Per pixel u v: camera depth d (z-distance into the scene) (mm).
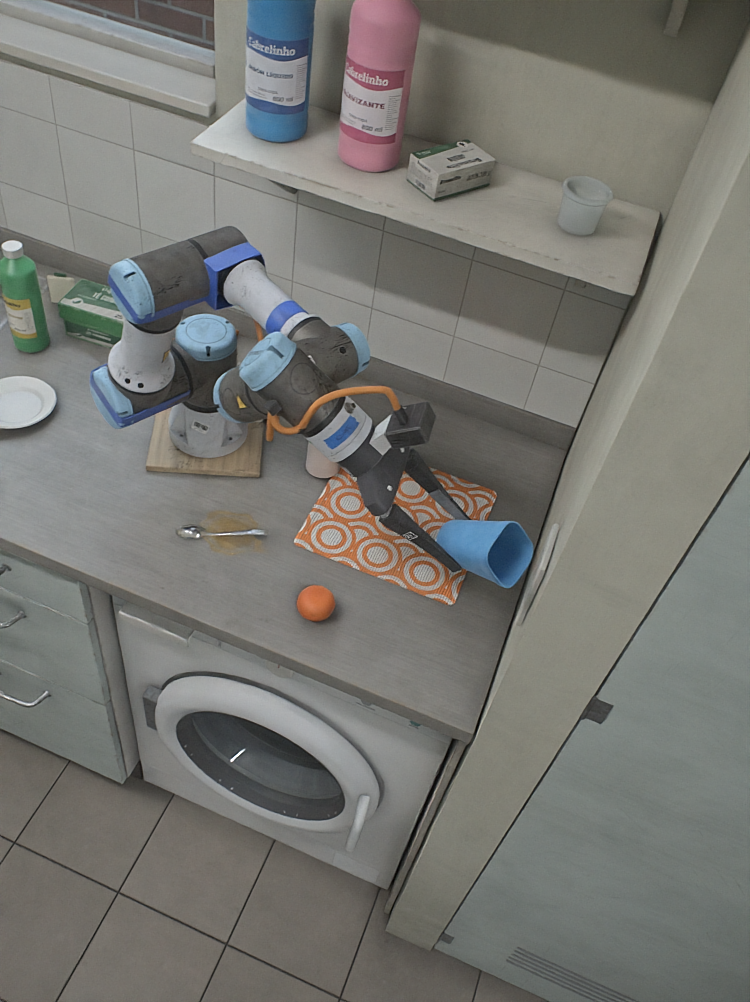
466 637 1234
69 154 1492
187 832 1879
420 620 1243
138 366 1151
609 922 1375
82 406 1444
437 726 1153
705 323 629
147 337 1093
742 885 1148
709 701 917
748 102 657
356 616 1234
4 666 1623
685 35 1041
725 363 645
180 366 1245
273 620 1212
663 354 659
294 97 1141
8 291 1416
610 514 788
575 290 1314
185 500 1337
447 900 1560
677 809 1081
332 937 1776
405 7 1027
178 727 1557
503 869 1387
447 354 1484
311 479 1399
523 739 1101
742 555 765
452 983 1747
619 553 817
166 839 1863
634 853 1196
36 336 1489
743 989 1361
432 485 995
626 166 1170
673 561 799
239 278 1048
